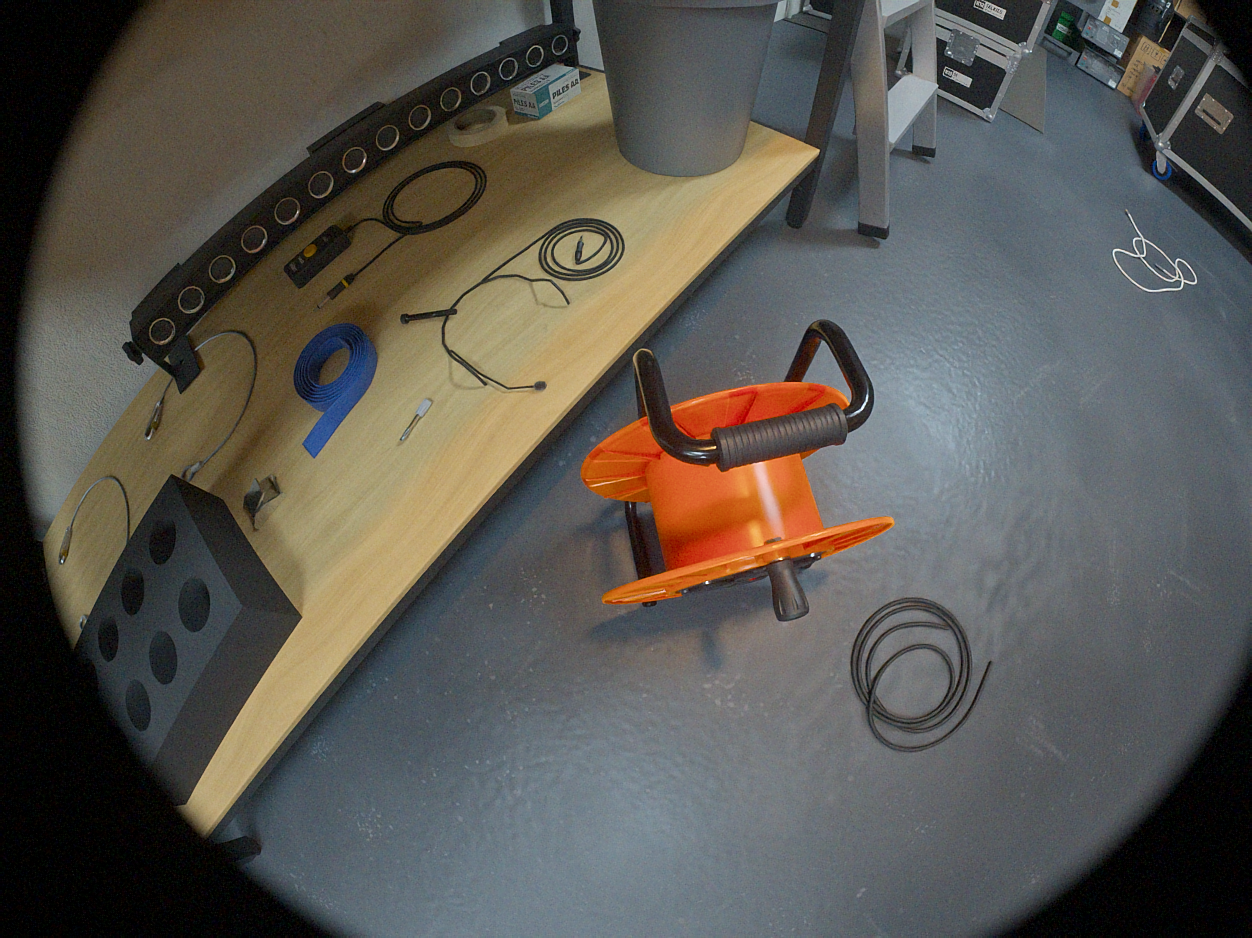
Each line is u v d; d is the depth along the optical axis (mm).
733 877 382
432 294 564
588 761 466
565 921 341
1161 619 495
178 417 467
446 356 517
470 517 434
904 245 900
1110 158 1267
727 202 649
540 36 740
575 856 396
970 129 1202
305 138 593
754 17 459
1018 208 1004
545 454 672
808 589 579
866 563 594
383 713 474
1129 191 1154
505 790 438
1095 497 622
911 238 912
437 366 511
